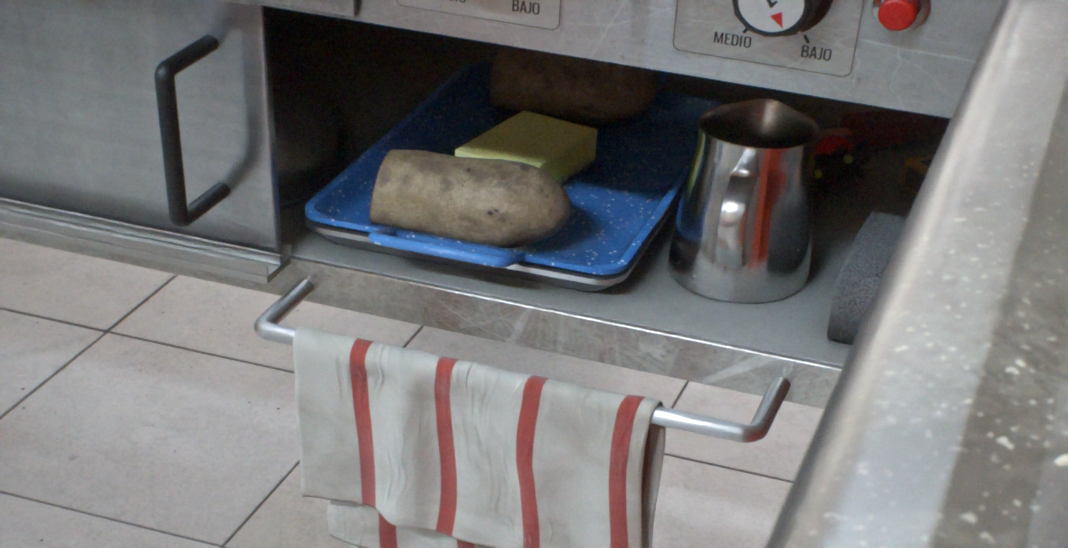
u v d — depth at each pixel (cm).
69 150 104.7
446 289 102.8
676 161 118.4
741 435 93.7
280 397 182.6
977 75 44.6
